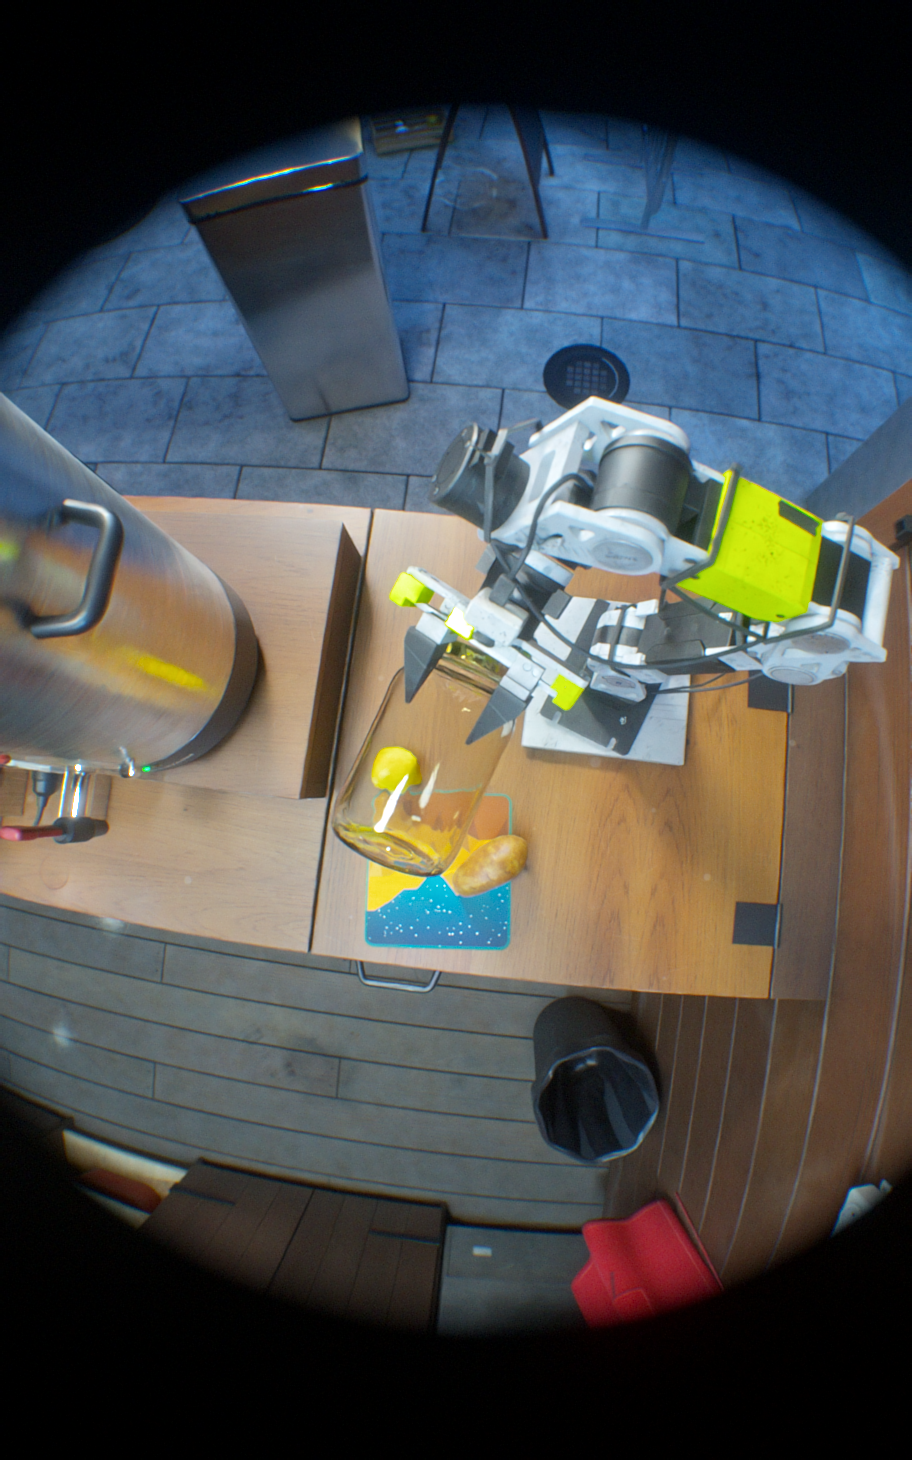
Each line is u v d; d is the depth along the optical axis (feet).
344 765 2.370
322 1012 5.168
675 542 1.007
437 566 2.493
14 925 5.261
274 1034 5.123
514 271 6.328
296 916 2.282
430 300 6.266
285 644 2.108
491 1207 4.867
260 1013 5.152
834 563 1.086
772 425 6.001
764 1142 2.458
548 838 2.321
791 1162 2.190
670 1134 3.643
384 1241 4.147
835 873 2.290
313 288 4.345
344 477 5.925
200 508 2.545
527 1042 5.107
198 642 1.603
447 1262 4.121
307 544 2.165
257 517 2.184
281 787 2.032
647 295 6.272
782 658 1.274
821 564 1.078
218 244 3.692
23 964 5.204
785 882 2.287
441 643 1.354
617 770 2.359
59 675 1.121
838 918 2.270
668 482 0.971
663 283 6.303
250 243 3.765
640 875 2.298
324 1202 4.550
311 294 4.403
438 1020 5.141
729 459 5.935
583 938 2.263
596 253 6.375
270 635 2.113
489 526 1.090
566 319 6.212
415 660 1.367
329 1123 4.998
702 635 1.540
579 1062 5.025
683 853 2.309
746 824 2.323
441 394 6.064
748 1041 2.839
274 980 5.197
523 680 1.314
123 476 5.969
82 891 2.296
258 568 2.152
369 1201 4.664
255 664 2.009
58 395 6.189
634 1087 4.180
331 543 2.164
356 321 4.804
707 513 1.027
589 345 6.151
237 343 6.213
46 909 5.289
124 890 2.297
